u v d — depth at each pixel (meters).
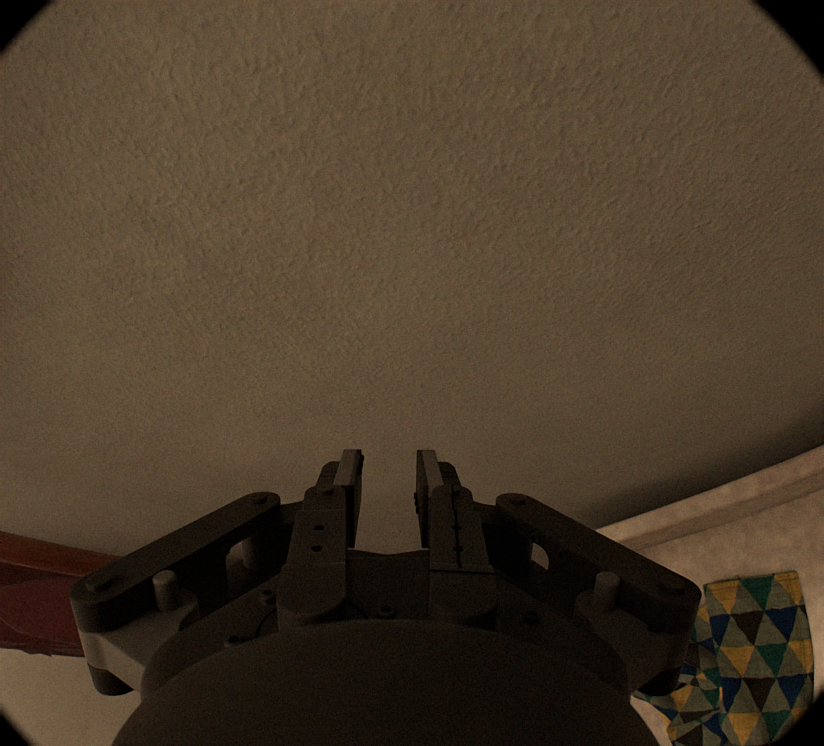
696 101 0.129
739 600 0.369
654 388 0.272
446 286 0.194
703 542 0.422
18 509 0.424
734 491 0.355
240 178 0.148
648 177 0.152
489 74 0.124
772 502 0.361
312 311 0.204
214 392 0.256
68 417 0.273
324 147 0.141
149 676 0.067
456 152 0.144
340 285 0.191
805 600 0.331
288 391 0.258
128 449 0.313
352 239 0.172
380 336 0.221
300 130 0.136
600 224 0.170
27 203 0.147
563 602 0.107
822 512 0.343
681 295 0.204
